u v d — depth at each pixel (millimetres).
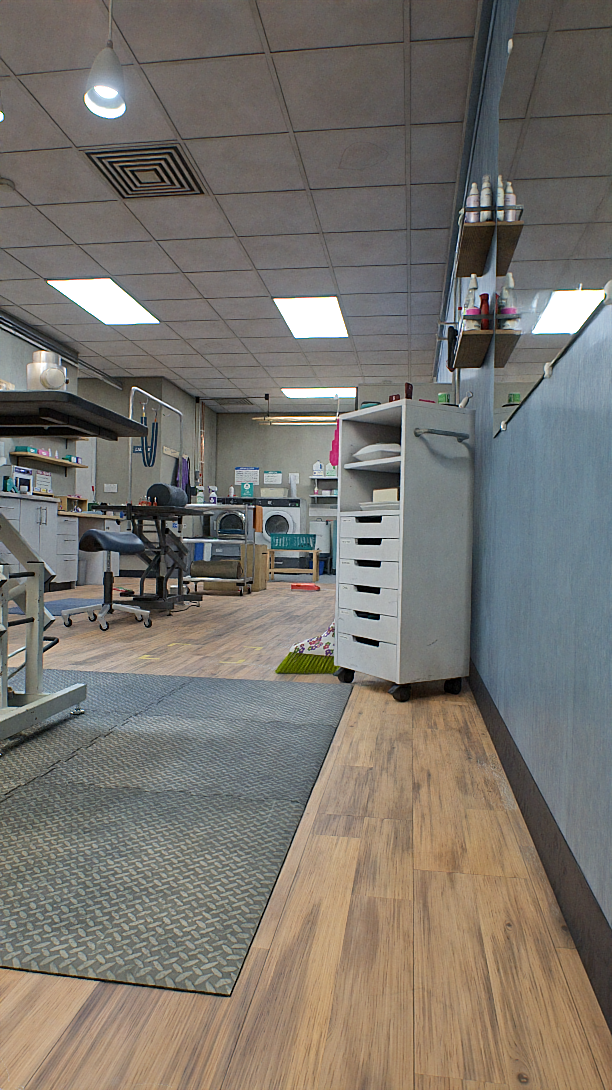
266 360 8366
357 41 2957
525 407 1542
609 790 839
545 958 918
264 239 4974
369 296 6096
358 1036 765
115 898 1031
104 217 4669
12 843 1207
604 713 870
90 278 5759
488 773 1666
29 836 1237
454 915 1023
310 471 11680
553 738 1168
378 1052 741
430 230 4758
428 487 2423
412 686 2660
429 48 2989
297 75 3188
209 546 10311
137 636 3834
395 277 5641
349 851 1231
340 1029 776
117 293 6102
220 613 5103
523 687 1484
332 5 2755
